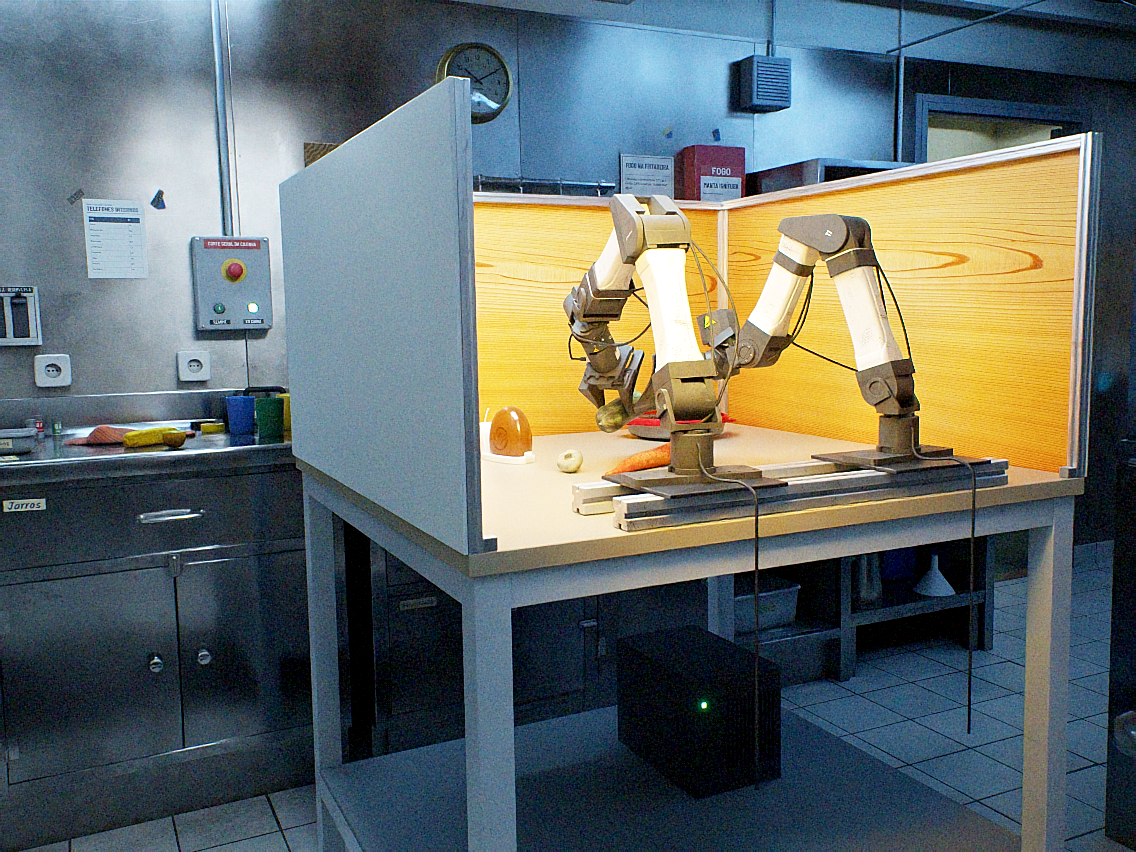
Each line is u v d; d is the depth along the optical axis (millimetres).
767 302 1760
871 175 2086
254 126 2922
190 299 2889
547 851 1841
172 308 2871
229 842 2366
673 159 3538
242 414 2656
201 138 2864
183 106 2836
